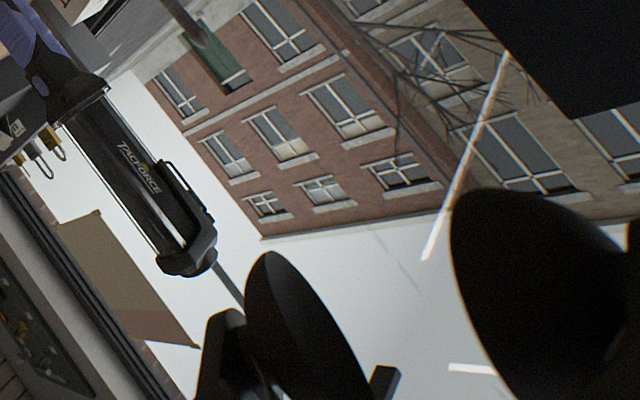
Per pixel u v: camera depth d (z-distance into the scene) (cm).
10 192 146.5
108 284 127.4
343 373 10.2
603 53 30.5
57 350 153.1
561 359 5.7
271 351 8.8
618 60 30.0
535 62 33.5
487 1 34.1
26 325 168.2
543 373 5.8
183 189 36.5
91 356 139.3
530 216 6.6
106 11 74.7
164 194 36.0
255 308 9.3
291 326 11.0
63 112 35.9
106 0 58.2
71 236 131.0
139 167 36.2
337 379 10.1
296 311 11.2
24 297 155.3
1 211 148.6
